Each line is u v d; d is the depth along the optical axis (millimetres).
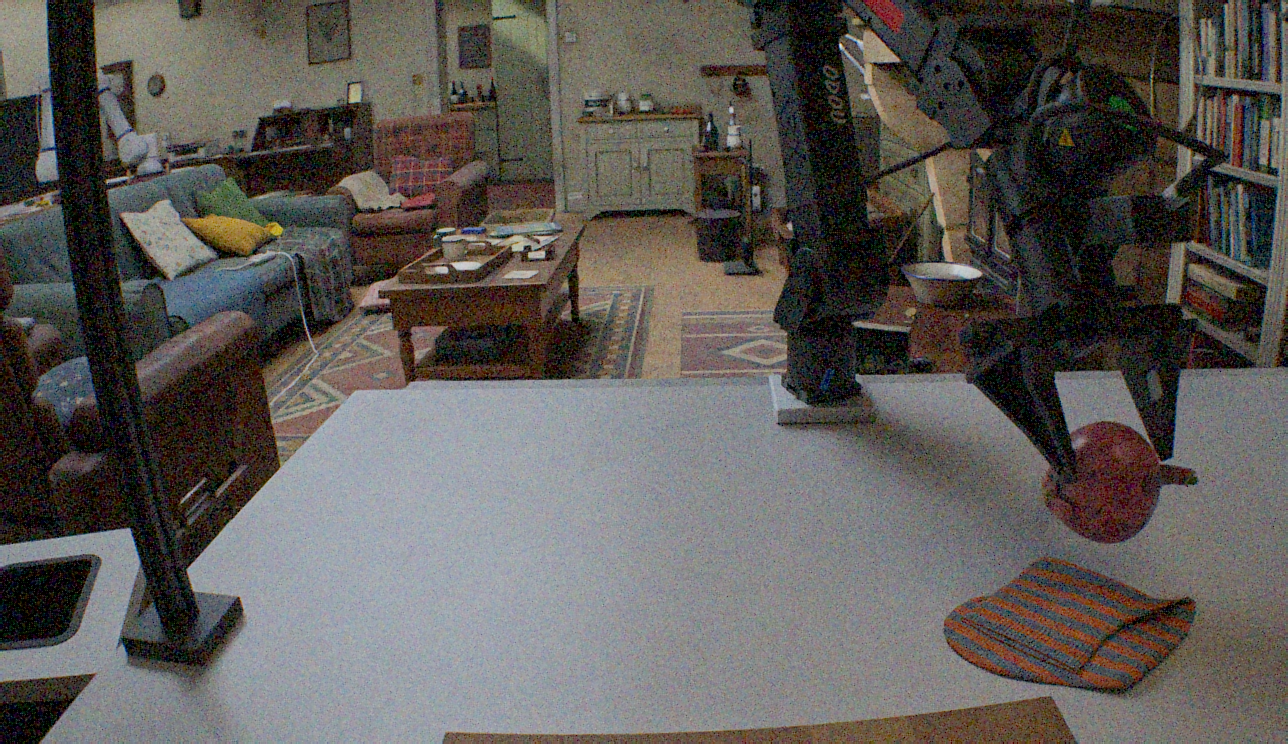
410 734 393
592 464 684
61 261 2951
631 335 3873
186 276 3463
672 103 6898
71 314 2642
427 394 842
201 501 1755
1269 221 1959
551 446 718
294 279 3939
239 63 6853
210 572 529
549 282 3013
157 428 1674
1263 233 1963
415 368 3127
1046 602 463
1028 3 2293
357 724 398
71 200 369
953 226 3987
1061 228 469
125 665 426
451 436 743
